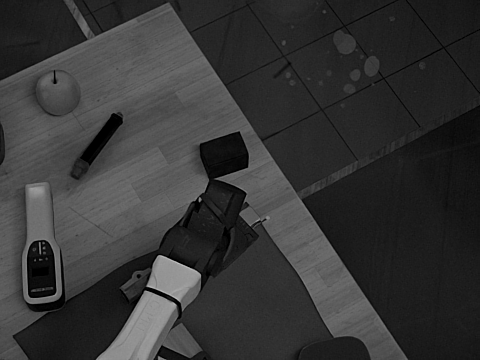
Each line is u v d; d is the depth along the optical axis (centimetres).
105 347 183.2
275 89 306.5
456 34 314.5
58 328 184.6
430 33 314.7
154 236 192.5
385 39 313.8
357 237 286.0
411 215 288.8
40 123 202.8
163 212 194.6
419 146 298.1
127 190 196.5
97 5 319.6
